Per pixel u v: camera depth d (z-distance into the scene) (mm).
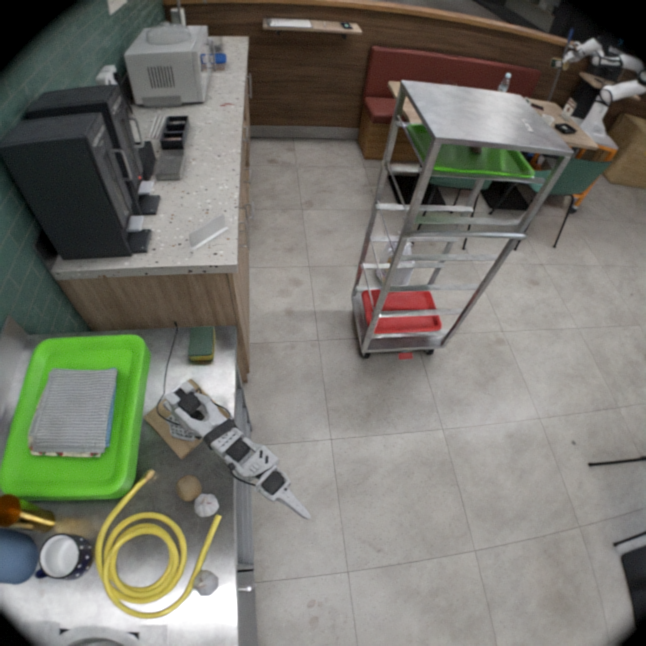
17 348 944
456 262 2632
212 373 993
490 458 1860
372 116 2874
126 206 1125
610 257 2888
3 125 845
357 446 1833
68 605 664
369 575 1523
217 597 715
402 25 2629
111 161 993
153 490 817
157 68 1624
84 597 679
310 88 3002
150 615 670
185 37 1696
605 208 3308
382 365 2104
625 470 1875
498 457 1866
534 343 2298
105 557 718
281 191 2888
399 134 3084
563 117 2636
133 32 1780
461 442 1895
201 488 815
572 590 1528
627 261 2891
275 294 2313
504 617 1458
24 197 983
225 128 1690
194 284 1274
